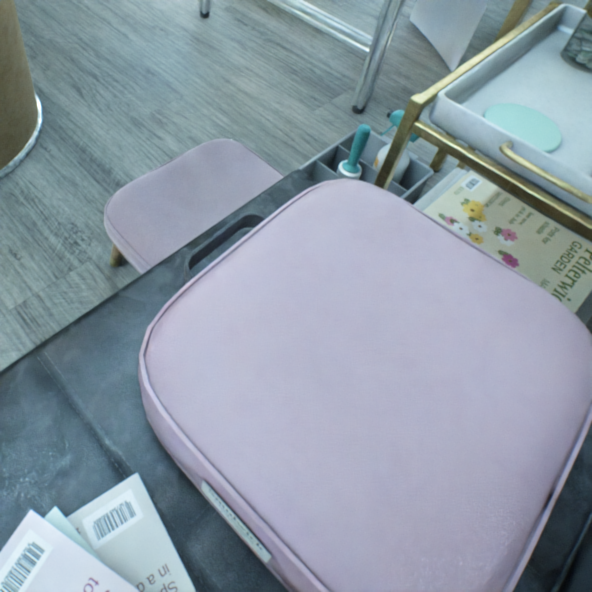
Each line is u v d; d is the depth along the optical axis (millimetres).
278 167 1345
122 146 1364
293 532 368
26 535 411
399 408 426
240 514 394
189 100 1510
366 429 412
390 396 434
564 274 903
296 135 1434
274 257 514
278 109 1506
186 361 435
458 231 954
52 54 1624
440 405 429
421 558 352
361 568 348
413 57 1735
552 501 397
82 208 1215
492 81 727
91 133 1390
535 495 391
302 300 488
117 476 461
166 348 445
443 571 348
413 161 1235
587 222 561
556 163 569
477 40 1834
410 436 410
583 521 459
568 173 564
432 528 364
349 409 423
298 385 432
